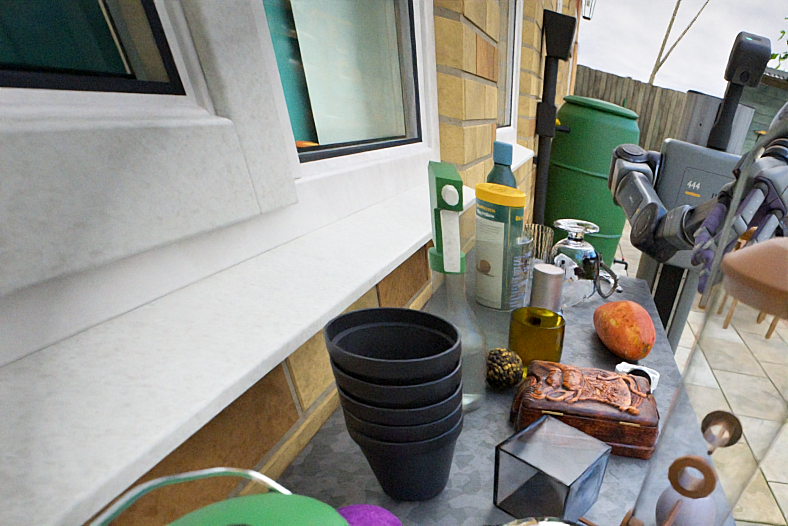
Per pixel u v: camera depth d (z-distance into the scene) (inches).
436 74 31.25
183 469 11.22
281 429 15.21
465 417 20.08
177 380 10.12
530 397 18.50
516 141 74.04
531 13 63.65
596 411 18.77
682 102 291.64
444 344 13.79
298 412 16.35
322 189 18.95
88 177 9.25
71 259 9.14
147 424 8.99
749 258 7.25
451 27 29.62
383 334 13.65
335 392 18.76
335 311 15.20
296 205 17.31
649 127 300.53
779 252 7.06
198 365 10.70
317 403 17.63
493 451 18.59
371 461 13.95
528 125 72.91
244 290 13.70
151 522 10.49
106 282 10.48
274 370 14.38
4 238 8.01
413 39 28.27
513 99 68.68
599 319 27.95
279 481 15.07
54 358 9.33
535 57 70.29
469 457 17.99
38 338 9.25
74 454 7.99
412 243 22.04
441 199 13.80
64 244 8.98
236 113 12.96
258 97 13.74
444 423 13.31
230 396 10.71
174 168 11.20
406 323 13.84
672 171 45.43
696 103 47.01
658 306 62.06
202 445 11.75
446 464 15.08
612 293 37.42
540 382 19.61
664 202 47.38
